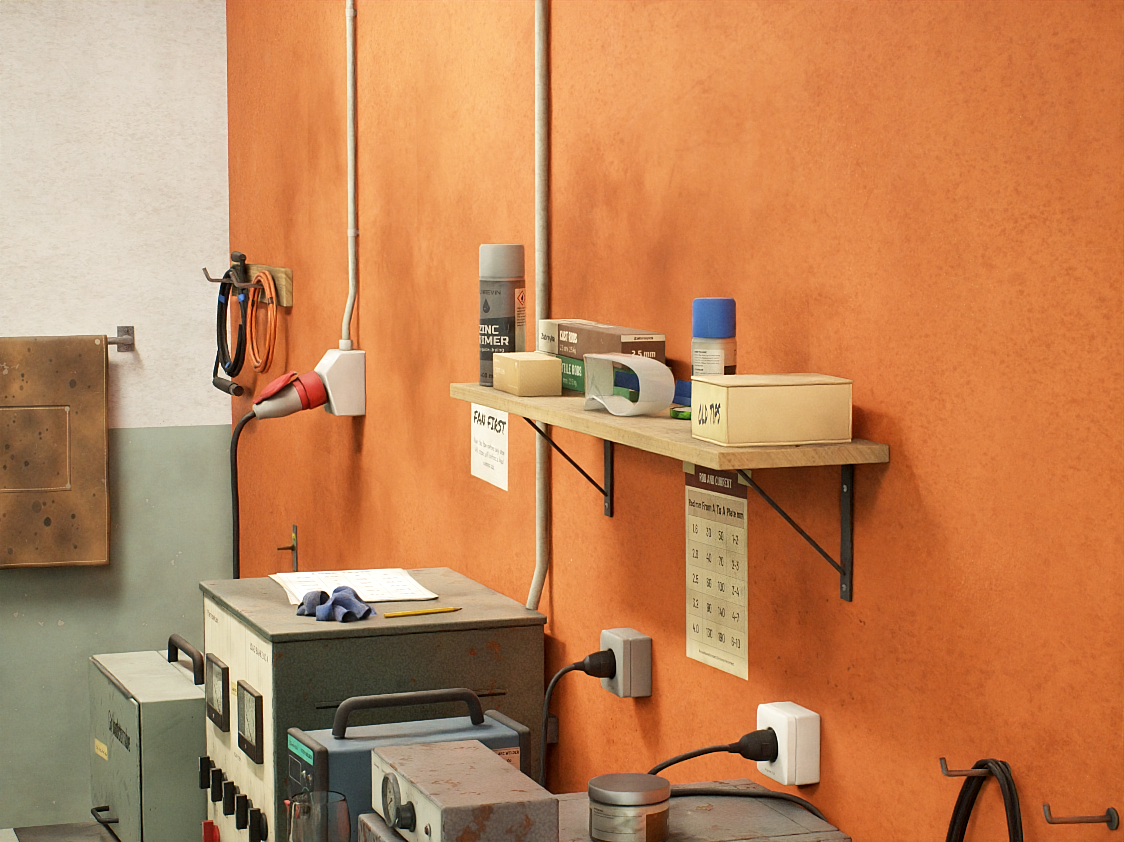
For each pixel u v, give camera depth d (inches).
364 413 188.64
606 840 108.90
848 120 111.19
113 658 178.36
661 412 123.33
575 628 146.91
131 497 230.61
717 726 127.48
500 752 137.81
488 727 139.48
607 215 139.65
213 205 230.75
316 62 199.14
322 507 202.23
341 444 195.90
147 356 229.92
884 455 108.35
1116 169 90.96
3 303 224.98
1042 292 96.13
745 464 106.10
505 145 155.87
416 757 112.81
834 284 113.09
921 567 106.19
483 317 138.35
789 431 108.20
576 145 143.93
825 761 115.68
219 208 230.97
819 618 115.76
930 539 105.35
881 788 110.40
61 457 224.50
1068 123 93.93
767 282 119.89
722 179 124.50
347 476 194.52
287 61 208.15
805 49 115.06
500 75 156.31
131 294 228.89
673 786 119.47
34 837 174.58
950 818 104.52
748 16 120.87
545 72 147.49
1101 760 93.29
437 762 111.85
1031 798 98.21
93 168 226.65
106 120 226.66
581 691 146.32
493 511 160.64
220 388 224.19
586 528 144.57
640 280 135.32
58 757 230.46
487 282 137.94
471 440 164.32
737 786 119.44
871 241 109.50
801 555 117.37
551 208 148.30
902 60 106.20
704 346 112.99
